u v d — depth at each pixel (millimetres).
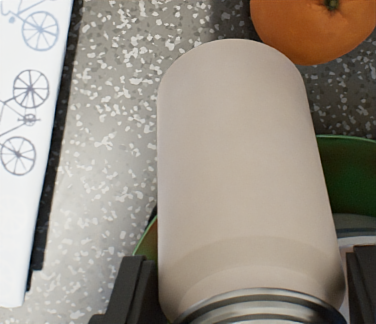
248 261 102
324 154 226
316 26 189
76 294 244
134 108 239
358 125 241
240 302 95
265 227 105
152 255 226
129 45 238
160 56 238
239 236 103
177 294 108
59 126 239
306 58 200
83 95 239
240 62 156
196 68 159
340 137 221
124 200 242
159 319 114
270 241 103
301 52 198
